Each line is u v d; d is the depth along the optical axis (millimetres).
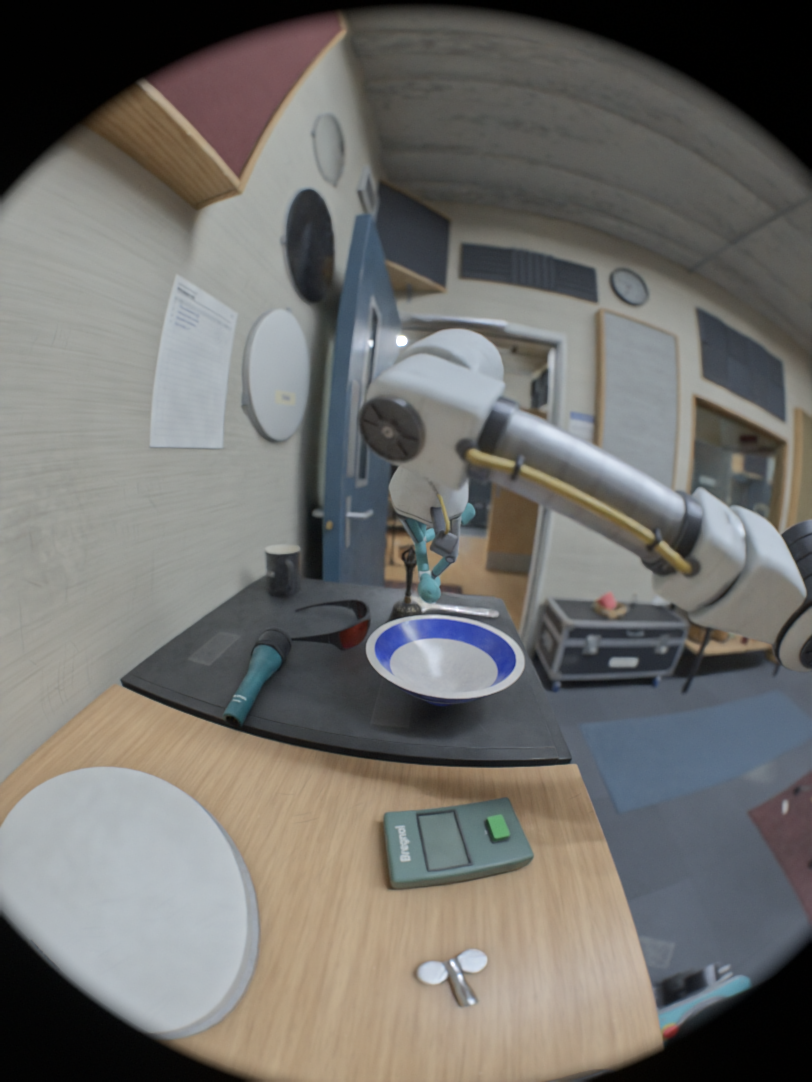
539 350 4234
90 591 300
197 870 130
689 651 2112
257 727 321
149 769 218
